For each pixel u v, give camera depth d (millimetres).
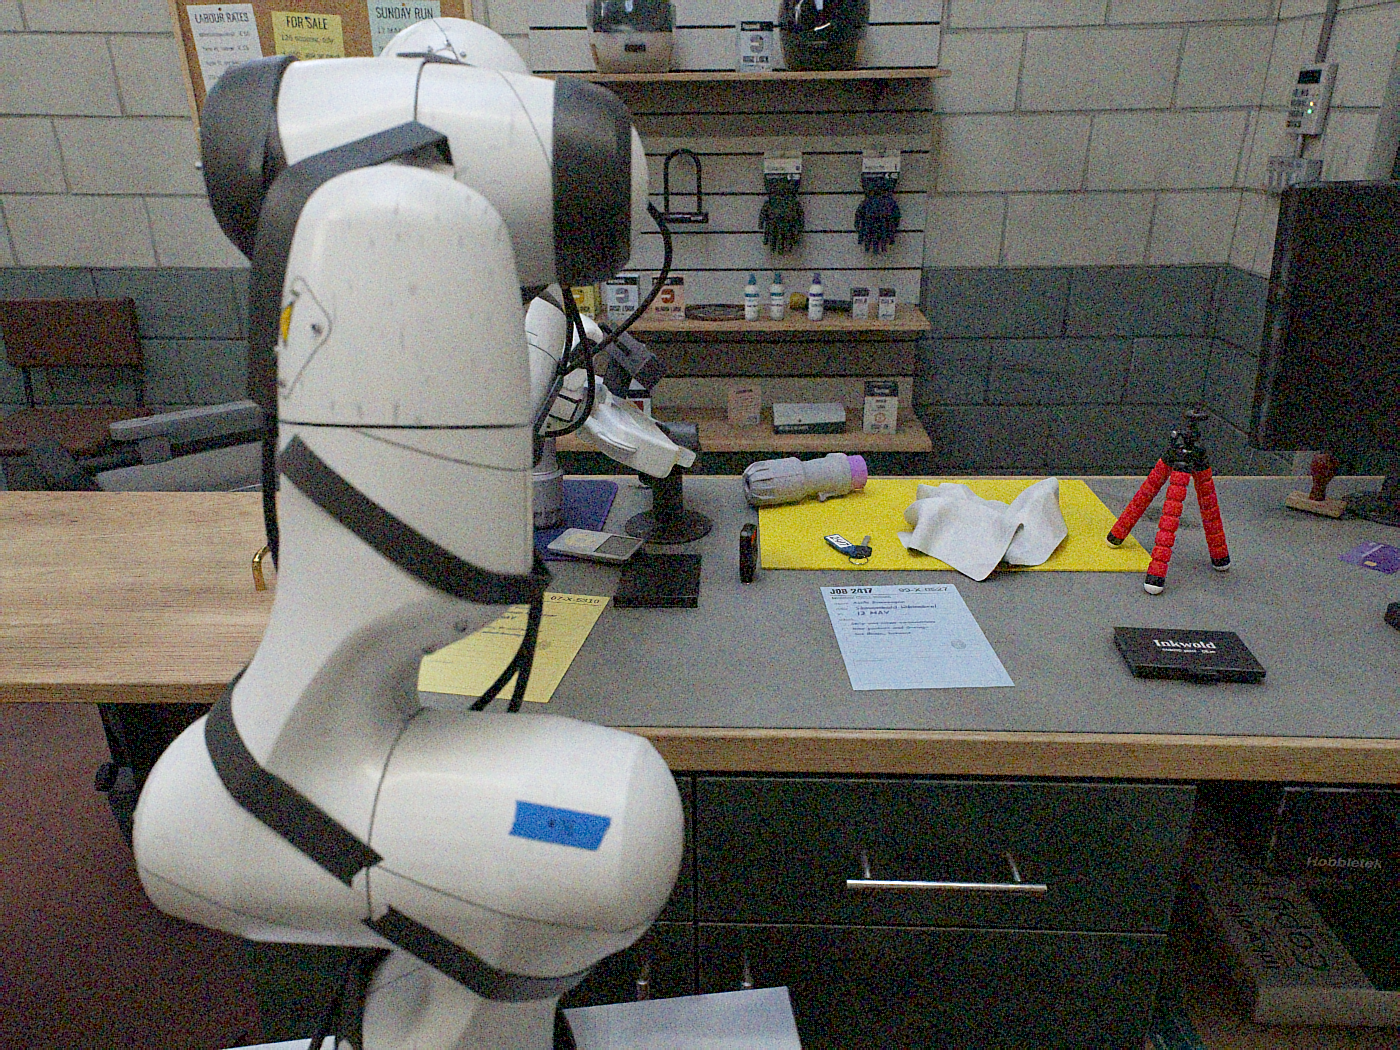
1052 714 891
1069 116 3070
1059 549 1202
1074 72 3024
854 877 877
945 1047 997
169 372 3465
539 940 443
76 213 3272
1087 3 2956
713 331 3329
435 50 566
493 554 442
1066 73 3025
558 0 2973
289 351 426
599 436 977
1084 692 923
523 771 448
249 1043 1679
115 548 1239
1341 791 869
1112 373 3365
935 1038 993
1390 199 1114
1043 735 863
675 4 2967
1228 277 3220
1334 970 1130
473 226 429
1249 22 2968
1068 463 3488
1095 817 887
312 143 470
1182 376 3362
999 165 3127
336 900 443
